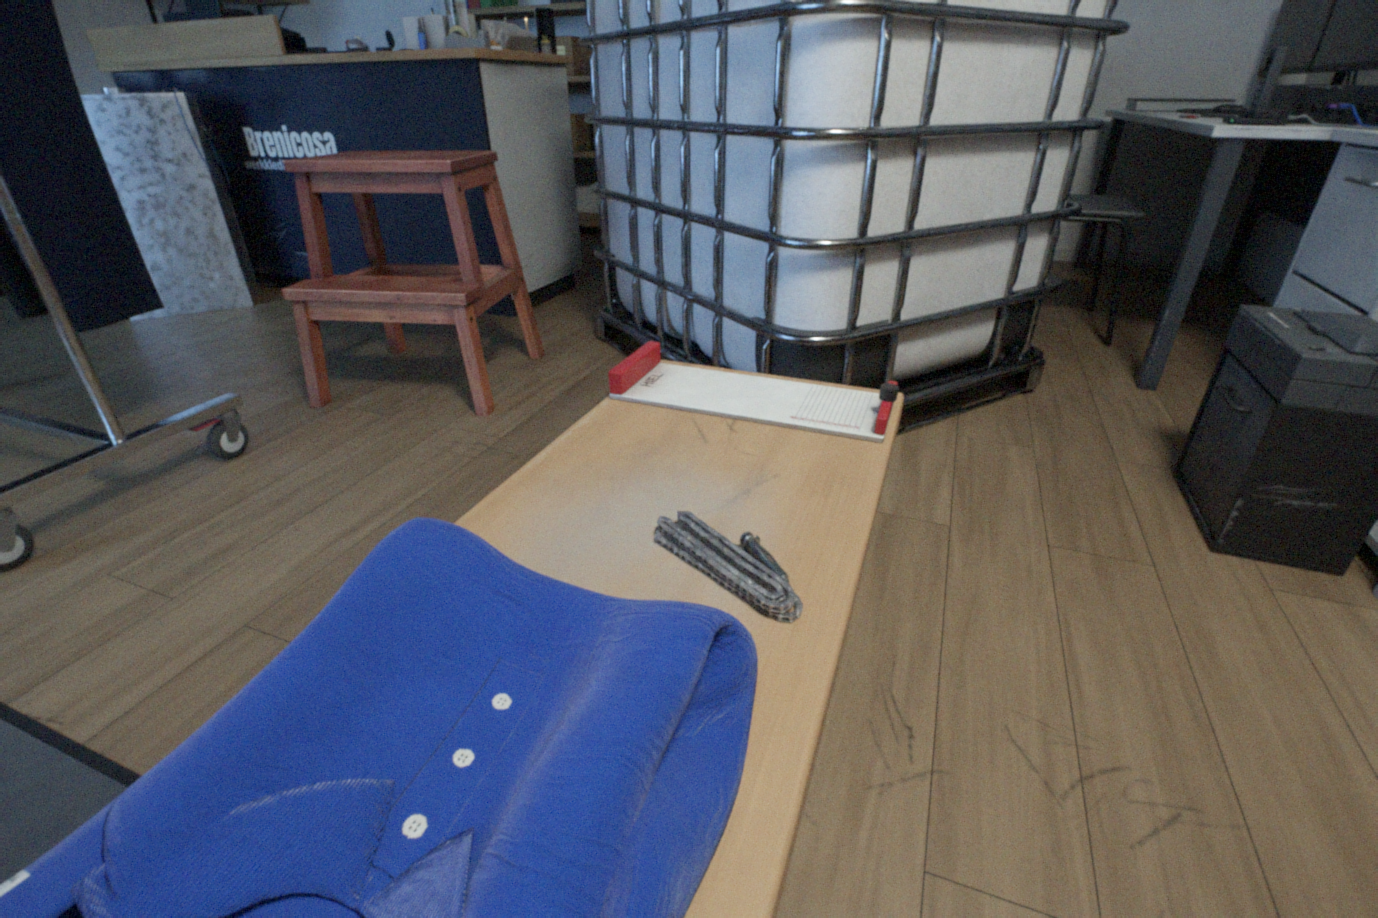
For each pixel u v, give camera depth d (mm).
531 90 2506
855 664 1054
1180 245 3324
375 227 2072
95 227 1470
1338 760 893
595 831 306
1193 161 3153
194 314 2758
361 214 2023
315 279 1856
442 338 2463
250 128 2686
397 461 1642
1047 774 881
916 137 1337
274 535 1369
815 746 417
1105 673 1034
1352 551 1207
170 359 2287
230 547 1333
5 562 1252
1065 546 1323
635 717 346
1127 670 1038
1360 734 929
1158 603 1174
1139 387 2015
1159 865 775
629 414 837
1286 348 1154
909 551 1312
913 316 1609
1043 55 1470
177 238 2637
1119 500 1470
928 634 1111
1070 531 1368
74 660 1065
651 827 318
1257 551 1269
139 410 1916
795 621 510
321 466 1622
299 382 2096
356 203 2003
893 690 1008
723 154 1530
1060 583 1224
